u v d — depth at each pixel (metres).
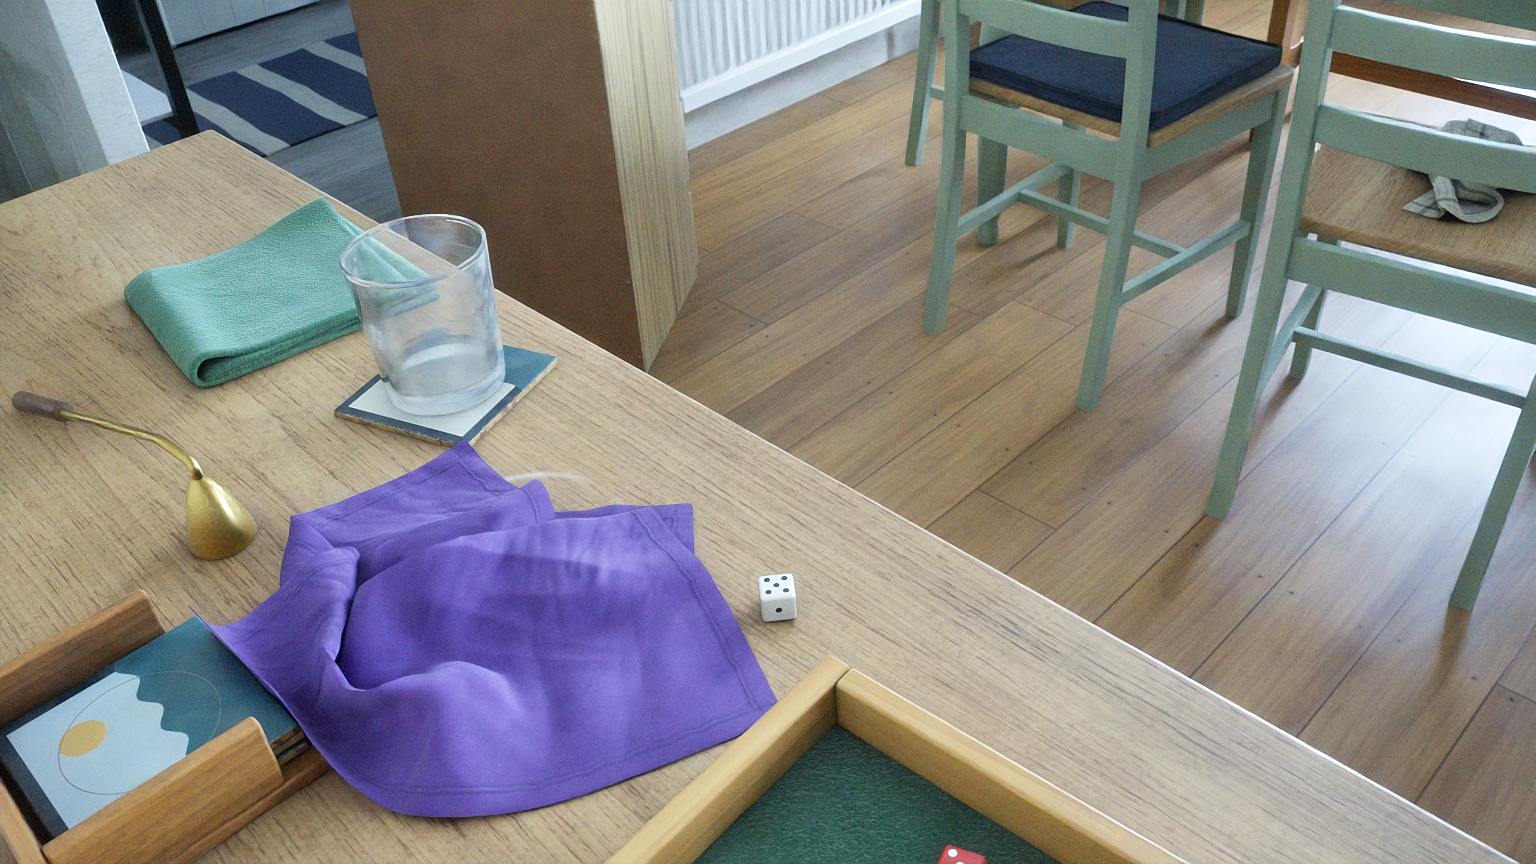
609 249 2.064
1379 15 1.365
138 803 0.455
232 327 0.787
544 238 2.078
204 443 0.710
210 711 0.516
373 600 0.558
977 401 2.094
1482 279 2.311
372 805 0.502
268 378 0.761
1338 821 0.469
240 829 0.495
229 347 0.759
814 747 0.501
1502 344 2.138
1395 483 1.864
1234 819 0.473
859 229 2.605
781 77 3.100
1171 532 1.808
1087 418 2.038
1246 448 1.786
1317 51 1.425
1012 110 1.972
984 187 2.440
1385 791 0.479
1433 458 1.905
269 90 3.461
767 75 2.899
